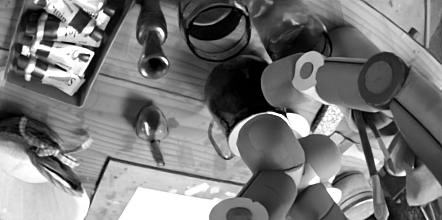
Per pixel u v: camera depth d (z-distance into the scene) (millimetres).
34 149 423
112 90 475
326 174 127
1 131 426
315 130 604
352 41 438
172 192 656
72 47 389
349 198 711
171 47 448
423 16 1412
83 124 507
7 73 395
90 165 573
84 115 495
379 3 1331
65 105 475
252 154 114
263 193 105
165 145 574
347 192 722
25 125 429
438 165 71
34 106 462
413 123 80
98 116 502
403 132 85
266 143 112
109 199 636
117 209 665
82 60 405
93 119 504
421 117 78
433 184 472
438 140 72
